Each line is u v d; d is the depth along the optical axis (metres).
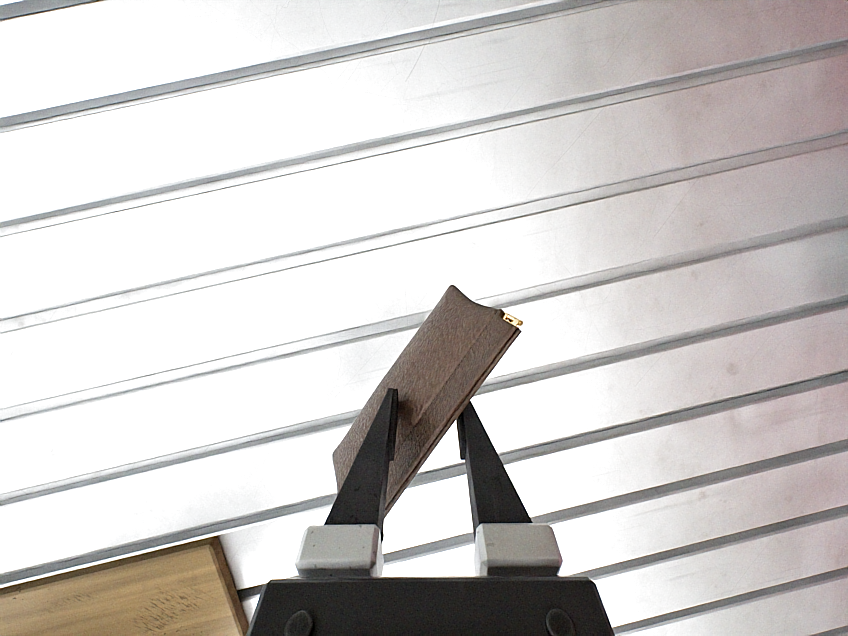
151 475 0.253
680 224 0.251
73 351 0.238
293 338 0.246
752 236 0.256
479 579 0.087
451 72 0.228
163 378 0.256
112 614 0.254
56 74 0.215
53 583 0.249
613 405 0.267
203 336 0.242
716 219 0.252
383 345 0.250
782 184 0.251
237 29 0.217
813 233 0.263
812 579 0.306
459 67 0.228
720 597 0.297
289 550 0.268
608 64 0.233
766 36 0.236
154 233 0.231
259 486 0.259
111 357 0.240
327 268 0.240
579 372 0.262
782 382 0.273
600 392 0.265
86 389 0.243
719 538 0.298
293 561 0.269
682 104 0.239
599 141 0.239
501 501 0.113
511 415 0.263
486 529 0.103
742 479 0.283
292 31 0.219
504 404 0.262
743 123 0.244
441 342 0.168
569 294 0.253
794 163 0.250
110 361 0.240
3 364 0.237
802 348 0.270
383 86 0.227
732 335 0.265
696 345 0.264
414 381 0.168
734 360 0.268
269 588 0.086
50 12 0.210
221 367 0.258
